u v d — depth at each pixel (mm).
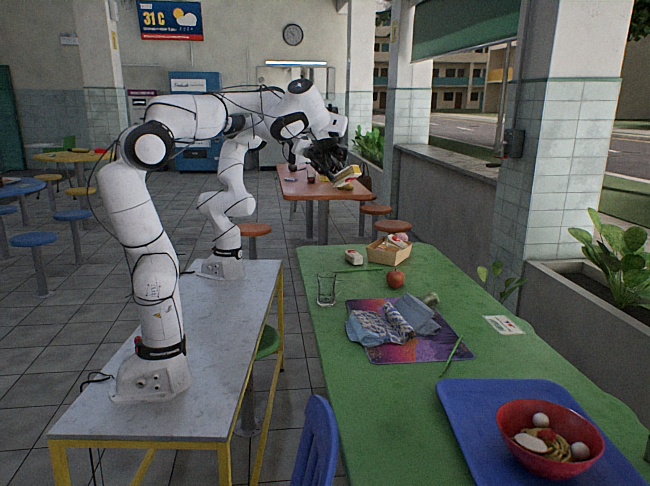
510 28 3197
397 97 5446
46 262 4287
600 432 979
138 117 9096
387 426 1024
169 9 8799
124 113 6916
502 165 3063
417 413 1067
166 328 1287
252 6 9146
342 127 1407
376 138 7395
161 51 9190
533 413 980
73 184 8025
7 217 5841
